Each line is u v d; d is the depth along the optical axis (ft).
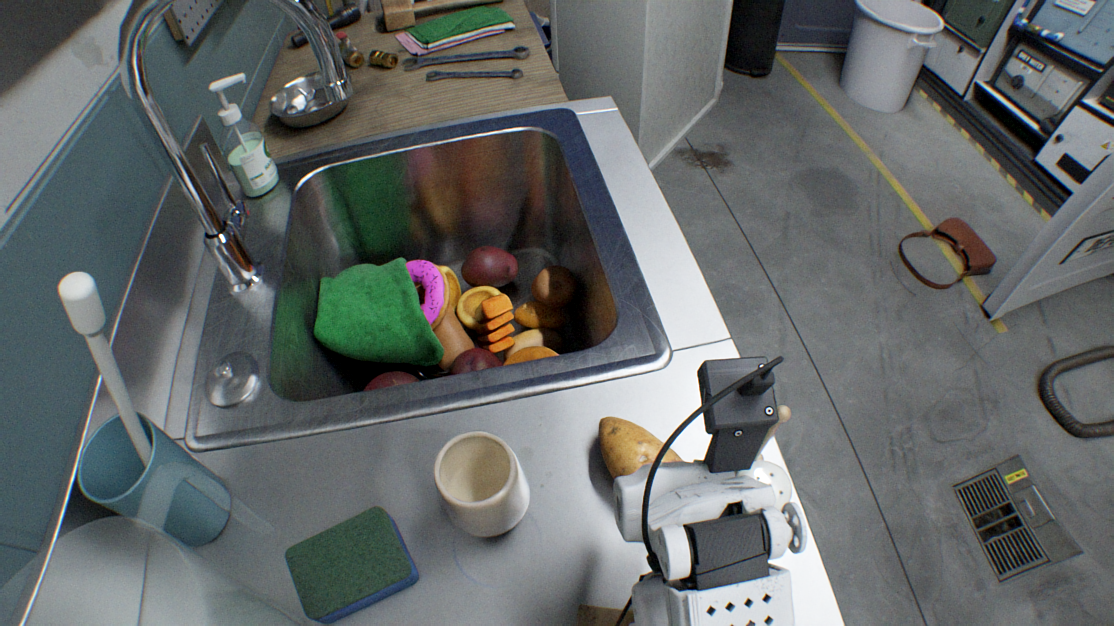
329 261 2.678
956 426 4.500
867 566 3.853
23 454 1.078
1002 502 4.009
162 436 1.231
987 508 4.020
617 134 2.471
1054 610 3.444
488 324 2.474
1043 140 6.690
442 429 1.640
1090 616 3.404
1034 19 6.552
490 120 2.562
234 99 2.724
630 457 1.396
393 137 2.529
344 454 1.598
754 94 7.856
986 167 6.848
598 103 2.636
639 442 1.413
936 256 5.790
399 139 2.517
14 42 1.220
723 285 5.638
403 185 2.622
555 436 1.613
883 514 4.096
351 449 1.607
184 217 2.012
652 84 5.743
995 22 6.889
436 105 2.819
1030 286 4.861
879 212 6.248
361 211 2.680
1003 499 4.036
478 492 1.497
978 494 4.083
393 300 2.434
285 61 3.373
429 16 3.591
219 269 2.077
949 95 8.033
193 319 1.942
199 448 1.599
